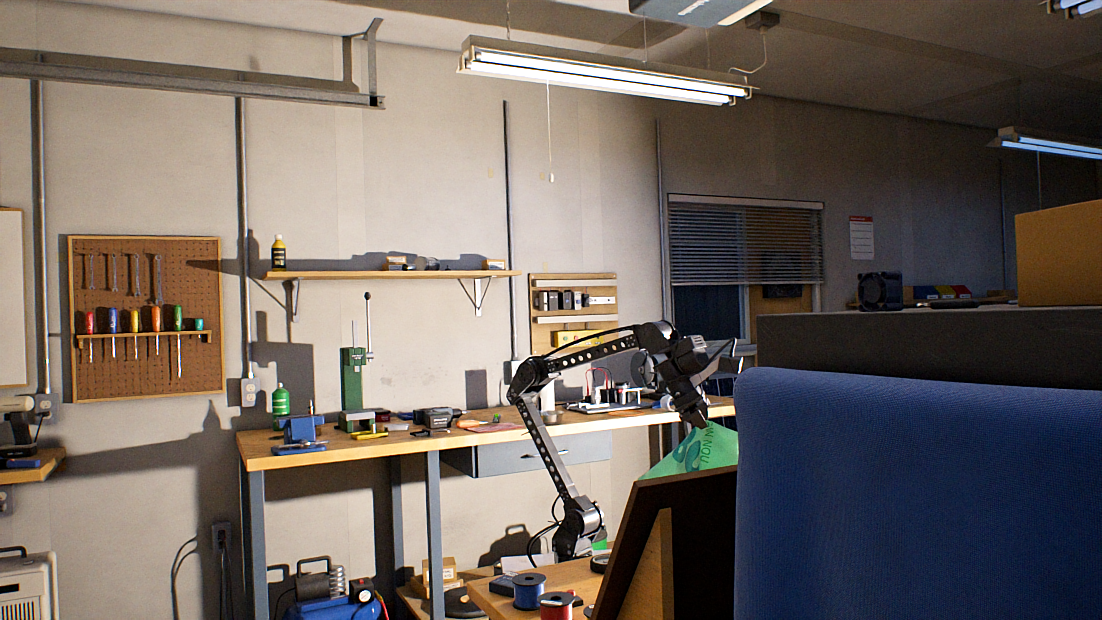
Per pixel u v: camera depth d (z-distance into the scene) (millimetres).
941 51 3595
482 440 2687
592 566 1381
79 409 2701
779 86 4112
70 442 2685
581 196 3696
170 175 2856
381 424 3011
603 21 3110
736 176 4159
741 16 2436
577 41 3332
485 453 2733
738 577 723
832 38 3386
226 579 2918
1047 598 465
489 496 3440
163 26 2852
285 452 2375
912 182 4851
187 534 2858
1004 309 570
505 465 2769
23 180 2633
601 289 3722
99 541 2720
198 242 2876
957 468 521
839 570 628
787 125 4346
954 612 525
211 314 2893
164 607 2814
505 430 2747
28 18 2646
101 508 2726
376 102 3130
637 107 3861
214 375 2893
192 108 2896
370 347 2925
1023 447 474
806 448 657
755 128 4231
